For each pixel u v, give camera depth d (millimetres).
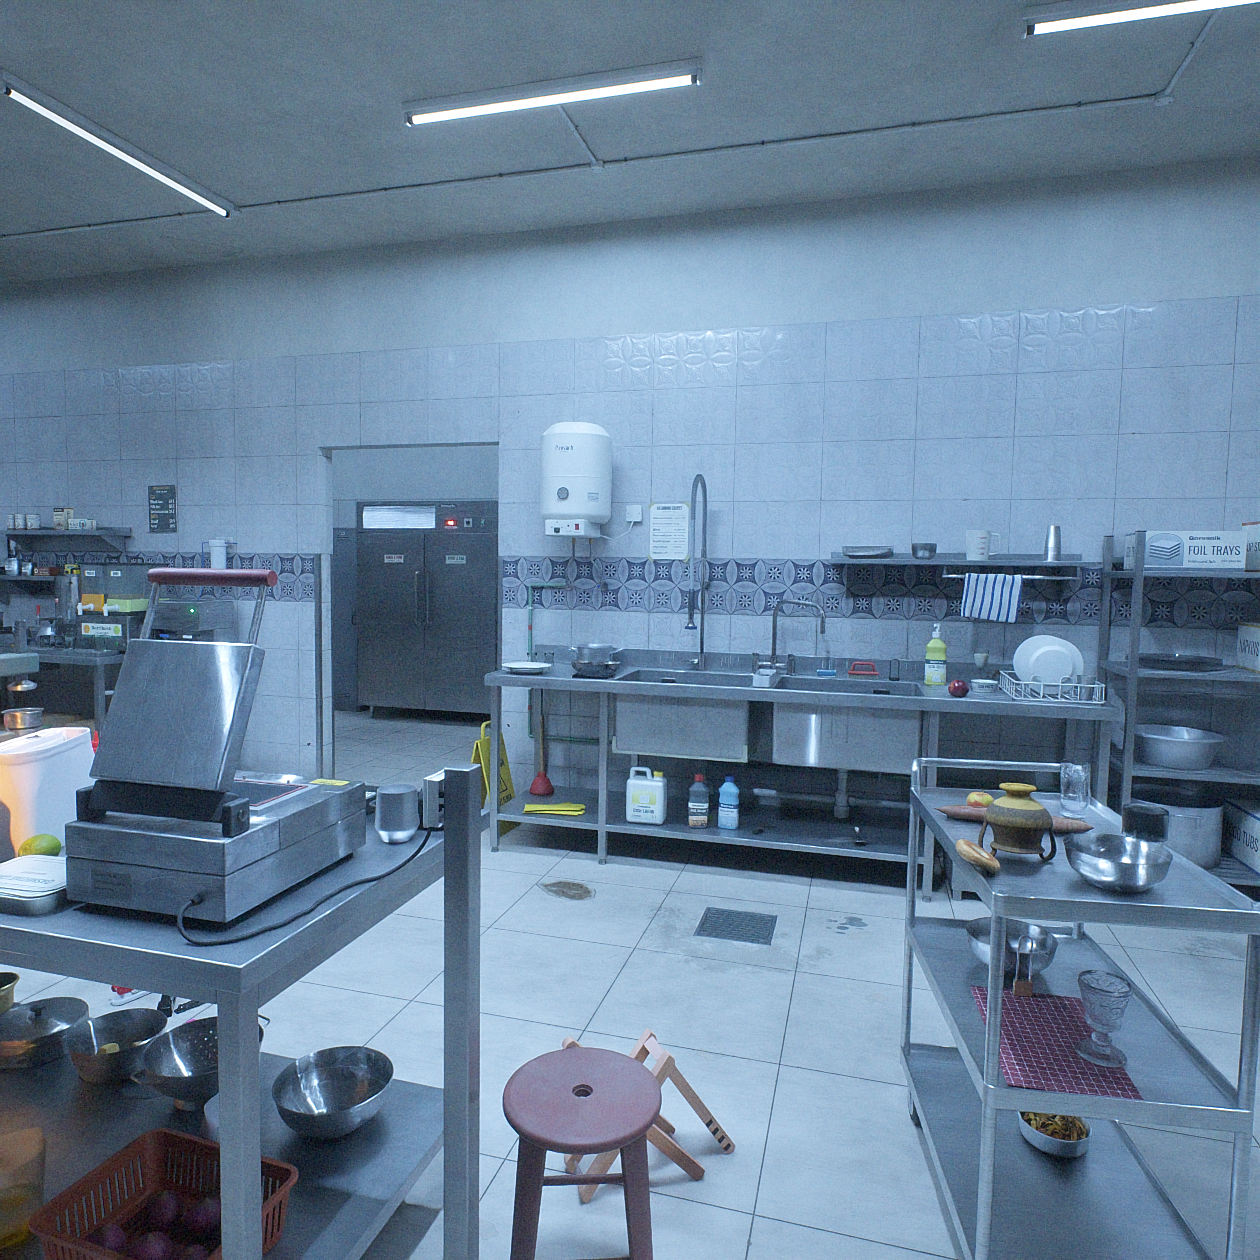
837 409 4284
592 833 4576
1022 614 4107
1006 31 2902
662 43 2998
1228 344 3803
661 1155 2064
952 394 4132
